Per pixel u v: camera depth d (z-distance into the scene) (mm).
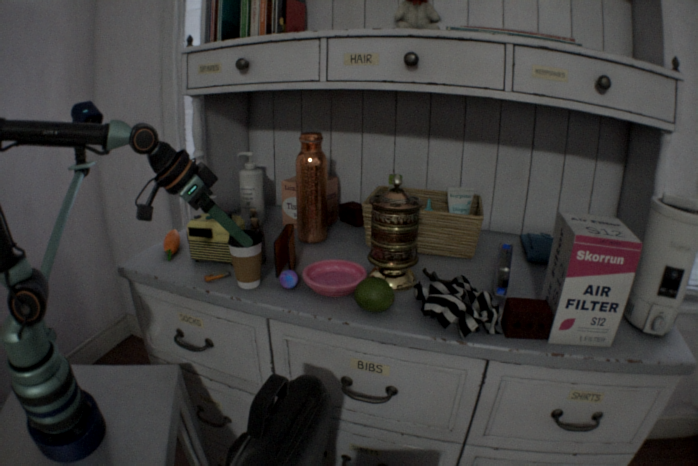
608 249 517
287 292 756
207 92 898
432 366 657
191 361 869
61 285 1535
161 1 1261
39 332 470
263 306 711
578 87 646
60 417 478
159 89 1398
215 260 848
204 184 570
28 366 444
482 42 680
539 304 616
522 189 1027
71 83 1410
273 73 832
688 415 1147
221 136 1097
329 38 783
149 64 1402
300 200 947
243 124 1195
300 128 1170
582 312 560
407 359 671
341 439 801
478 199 1032
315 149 912
